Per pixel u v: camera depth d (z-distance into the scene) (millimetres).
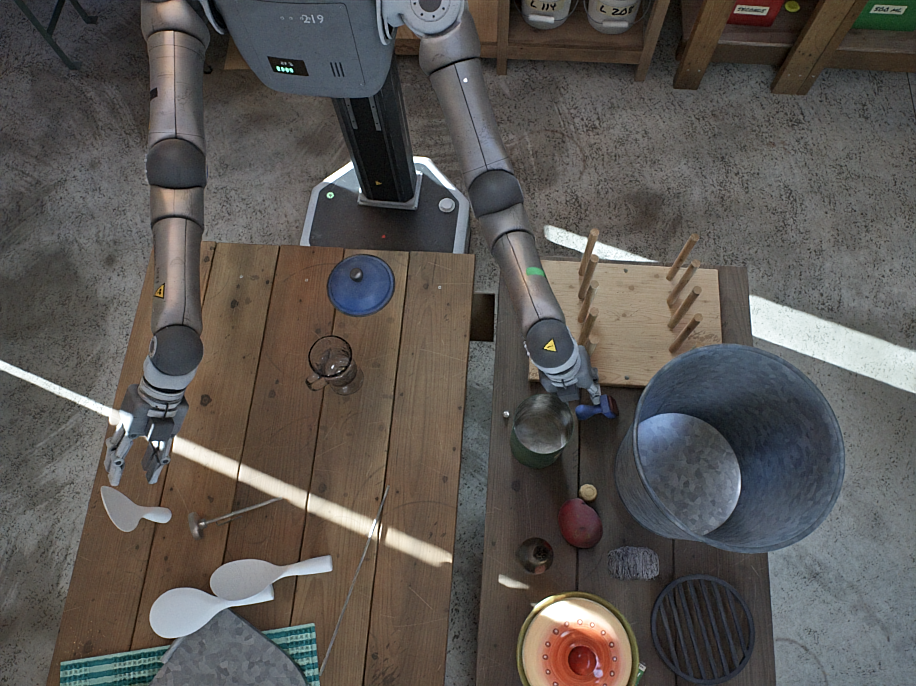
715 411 1185
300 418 1247
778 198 2228
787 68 2247
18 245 2242
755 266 2147
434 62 1063
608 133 2330
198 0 1090
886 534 1862
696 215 2214
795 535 881
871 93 2362
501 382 1292
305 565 1134
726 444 1227
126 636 1127
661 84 2395
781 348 2052
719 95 2373
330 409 1252
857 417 1975
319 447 1228
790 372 959
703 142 2309
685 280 1211
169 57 1048
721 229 2194
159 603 1105
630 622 1143
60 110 2427
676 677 1115
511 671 1123
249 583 1132
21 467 1987
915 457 1931
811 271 2136
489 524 1204
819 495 927
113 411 1261
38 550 1905
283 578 1153
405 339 1295
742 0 2188
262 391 1267
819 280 2125
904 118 2324
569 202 2242
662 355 1282
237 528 1183
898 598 1805
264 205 2268
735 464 1215
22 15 2590
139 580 1157
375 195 1917
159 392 950
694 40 2163
